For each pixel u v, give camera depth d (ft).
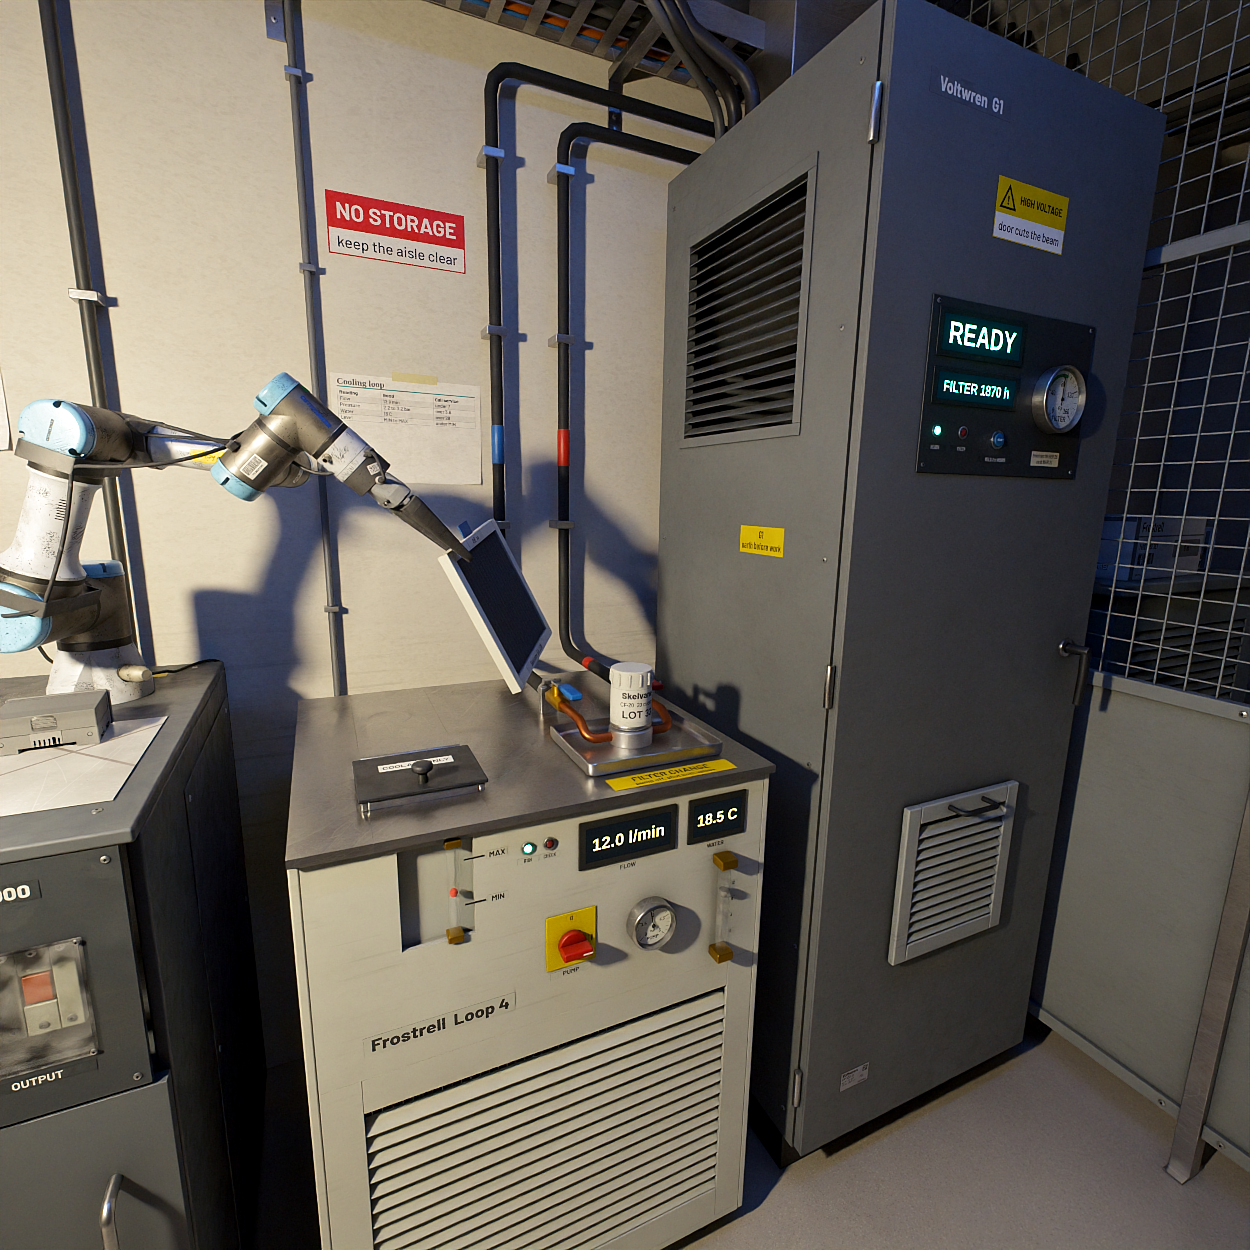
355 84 3.995
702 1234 3.817
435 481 4.609
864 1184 4.112
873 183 2.982
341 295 4.165
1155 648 5.213
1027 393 3.584
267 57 3.791
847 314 3.169
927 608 3.569
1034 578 3.917
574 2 4.017
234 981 3.513
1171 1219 3.942
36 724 2.550
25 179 3.456
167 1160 2.242
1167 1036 4.267
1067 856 4.778
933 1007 4.280
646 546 5.419
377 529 4.509
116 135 3.576
